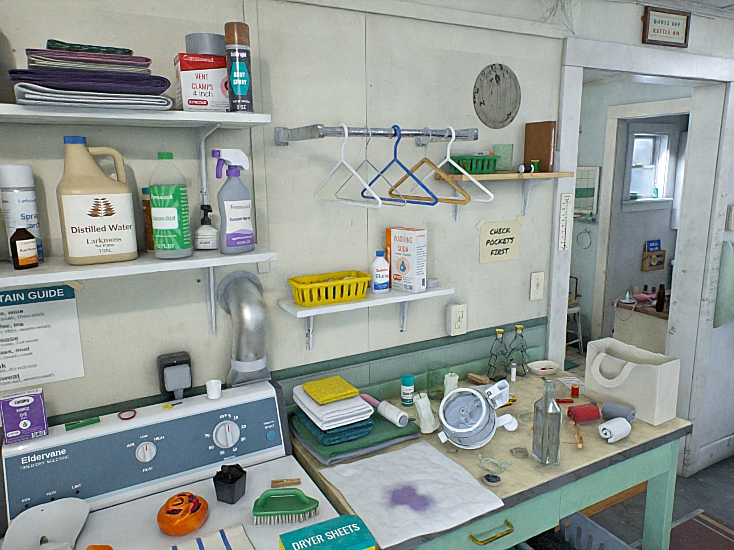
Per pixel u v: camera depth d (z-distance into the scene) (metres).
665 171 4.897
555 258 2.204
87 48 1.123
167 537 1.195
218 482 1.299
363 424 1.548
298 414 1.660
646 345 3.241
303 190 1.645
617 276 4.817
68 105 1.096
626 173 4.618
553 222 2.182
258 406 1.506
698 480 2.963
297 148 1.613
